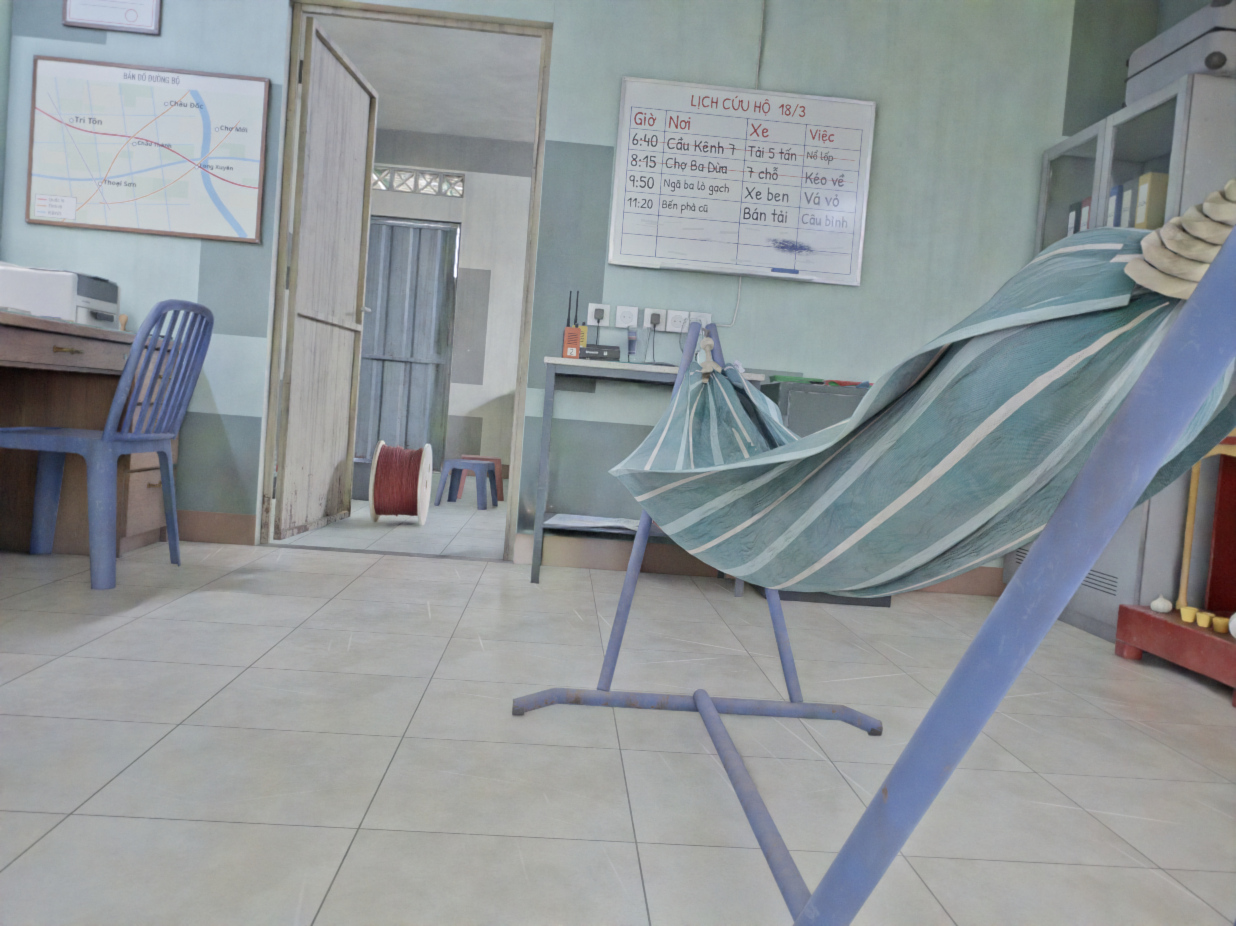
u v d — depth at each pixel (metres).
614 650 2.041
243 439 3.835
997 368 0.591
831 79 3.909
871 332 3.970
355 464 5.771
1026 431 0.595
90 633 2.376
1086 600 3.400
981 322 0.601
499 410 8.359
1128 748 2.110
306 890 1.239
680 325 3.910
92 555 2.860
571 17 3.834
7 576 2.943
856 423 0.731
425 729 1.877
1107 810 1.735
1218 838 1.647
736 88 3.870
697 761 1.819
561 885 1.304
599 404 3.915
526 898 1.263
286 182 3.861
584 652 2.573
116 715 1.819
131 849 1.310
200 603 2.788
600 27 3.842
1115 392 0.562
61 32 3.718
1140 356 0.545
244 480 3.843
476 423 8.353
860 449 0.790
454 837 1.422
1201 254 0.489
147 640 2.353
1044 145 3.976
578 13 3.834
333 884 1.259
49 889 1.193
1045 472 0.635
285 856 1.324
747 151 3.890
